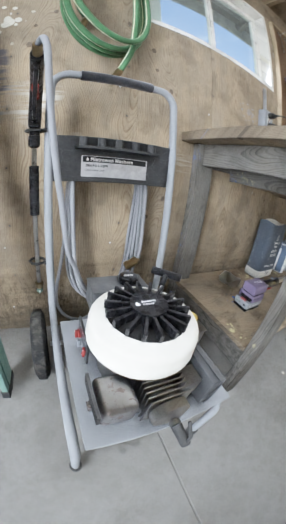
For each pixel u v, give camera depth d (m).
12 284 0.784
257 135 0.348
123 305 0.411
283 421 0.385
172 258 0.902
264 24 0.348
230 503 0.204
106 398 0.316
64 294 0.858
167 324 0.351
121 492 0.310
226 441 0.400
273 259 0.890
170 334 0.344
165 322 0.356
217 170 0.715
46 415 0.533
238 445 0.373
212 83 0.557
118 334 0.356
